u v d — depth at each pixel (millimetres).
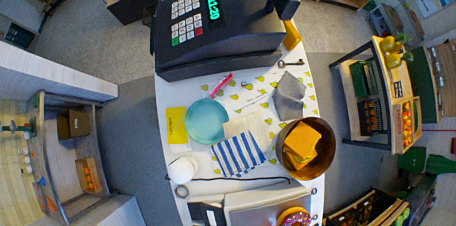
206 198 436
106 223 787
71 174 1035
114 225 867
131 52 1447
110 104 1412
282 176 474
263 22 297
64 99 808
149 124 1401
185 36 332
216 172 472
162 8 368
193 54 344
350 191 1352
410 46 995
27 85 375
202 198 438
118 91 1421
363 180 1358
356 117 1226
